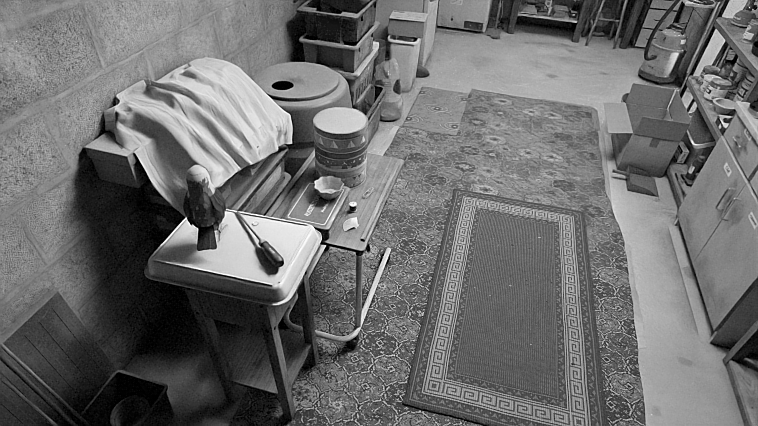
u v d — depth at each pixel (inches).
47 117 54.57
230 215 61.08
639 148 122.89
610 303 91.83
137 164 61.02
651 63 170.42
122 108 62.70
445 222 108.34
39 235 56.75
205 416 71.84
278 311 58.41
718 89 110.35
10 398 54.94
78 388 63.63
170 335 82.57
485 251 101.26
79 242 62.92
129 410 69.53
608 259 101.20
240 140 68.80
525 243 103.71
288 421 71.49
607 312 90.09
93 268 66.24
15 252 54.18
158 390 68.27
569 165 128.68
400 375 78.15
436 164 126.42
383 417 72.56
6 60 48.79
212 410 72.60
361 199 73.71
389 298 90.56
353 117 72.56
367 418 72.34
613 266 99.64
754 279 75.46
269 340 58.92
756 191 80.13
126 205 69.94
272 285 51.87
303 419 71.82
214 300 57.12
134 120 61.87
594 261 100.56
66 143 57.78
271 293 52.03
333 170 72.91
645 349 84.34
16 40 49.36
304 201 69.31
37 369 57.73
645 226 110.57
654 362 82.35
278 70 92.03
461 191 117.32
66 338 61.22
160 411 67.20
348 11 106.38
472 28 205.34
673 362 82.51
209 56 82.06
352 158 71.95
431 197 115.30
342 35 106.26
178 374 76.97
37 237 56.54
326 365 79.01
